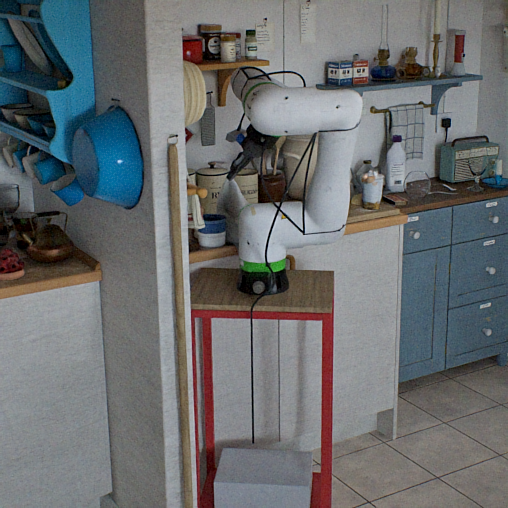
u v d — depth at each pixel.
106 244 2.764
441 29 4.040
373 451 3.563
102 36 2.542
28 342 2.780
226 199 3.110
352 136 2.511
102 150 2.425
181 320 2.506
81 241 2.945
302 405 3.369
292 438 3.514
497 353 4.182
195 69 2.470
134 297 2.645
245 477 2.922
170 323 2.541
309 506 2.898
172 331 2.550
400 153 3.894
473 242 3.941
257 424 3.287
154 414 2.654
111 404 2.947
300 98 2.428
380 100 3.970
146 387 2.674
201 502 2.975
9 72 3.058
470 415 3.830
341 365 3.416
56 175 2.856
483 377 4.173
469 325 4.060
